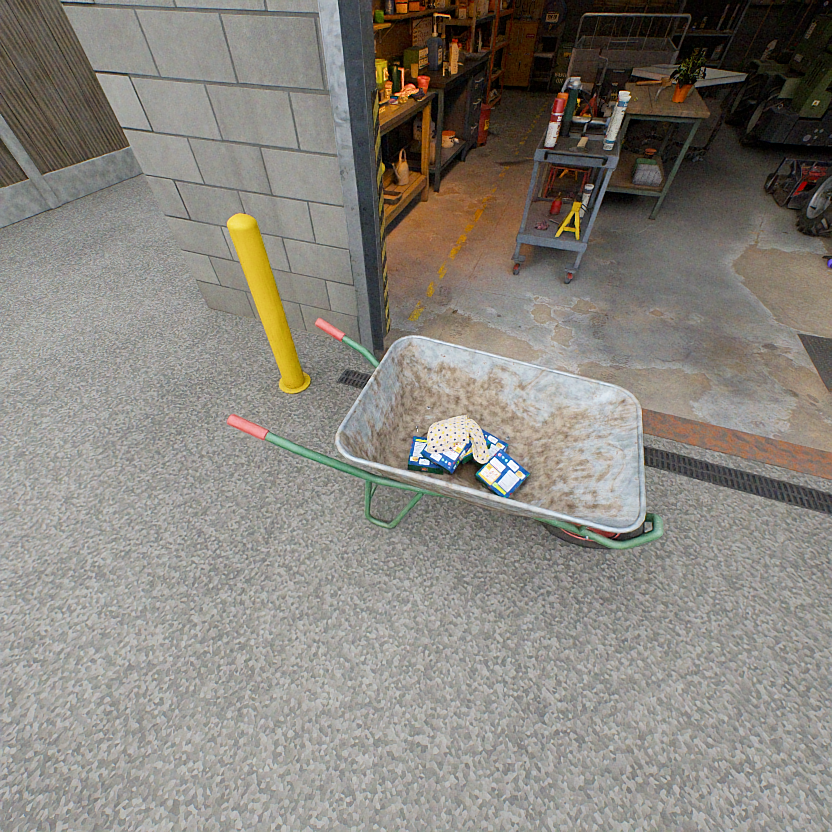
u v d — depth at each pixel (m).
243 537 1.544
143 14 1.478
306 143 1.604
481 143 5.269
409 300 2.691
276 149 1.669
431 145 3.852
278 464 1.778
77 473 1.746
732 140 5.289
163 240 3.305
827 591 1.415
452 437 1.277
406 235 3.380
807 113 4.309
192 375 2.179
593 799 1.056
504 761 1.105
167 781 1.080
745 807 1.050
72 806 1.051
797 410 2.000
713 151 4.969
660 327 2.479
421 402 1.548
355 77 1.373
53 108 3.563
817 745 1.135
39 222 3.525
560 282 2.851
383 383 1.350
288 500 1.654
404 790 1.066
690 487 1.699
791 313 2.577
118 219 3.584
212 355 2.296
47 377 2.166
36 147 3.520
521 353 2.307
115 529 1.568
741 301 2.675
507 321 2.525
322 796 1.059
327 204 1.770
